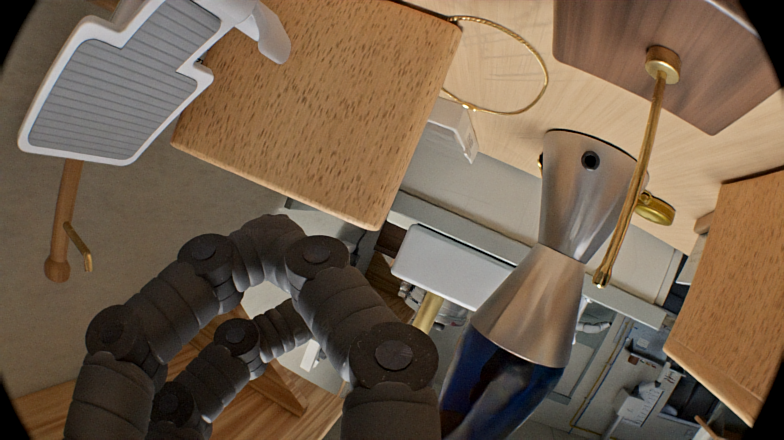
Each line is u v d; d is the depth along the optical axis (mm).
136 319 71
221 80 166
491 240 513
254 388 449
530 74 186
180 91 119
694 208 233
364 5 161
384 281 1410
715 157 139
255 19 103
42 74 159
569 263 250
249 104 167
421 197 538
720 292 126
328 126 167
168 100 119
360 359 70
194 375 100
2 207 160
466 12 149
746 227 117
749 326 91
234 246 96
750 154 108
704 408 2906
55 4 137
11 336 182
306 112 167
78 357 279
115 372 60
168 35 91
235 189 480
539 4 116
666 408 3101
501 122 309
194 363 104
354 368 69
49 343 234
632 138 191
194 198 407
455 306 666
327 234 885
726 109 77
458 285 557
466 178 524
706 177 168
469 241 520
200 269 87
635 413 2909
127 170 291
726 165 136
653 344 3085
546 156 267
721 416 973
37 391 213
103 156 120
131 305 75
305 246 96
